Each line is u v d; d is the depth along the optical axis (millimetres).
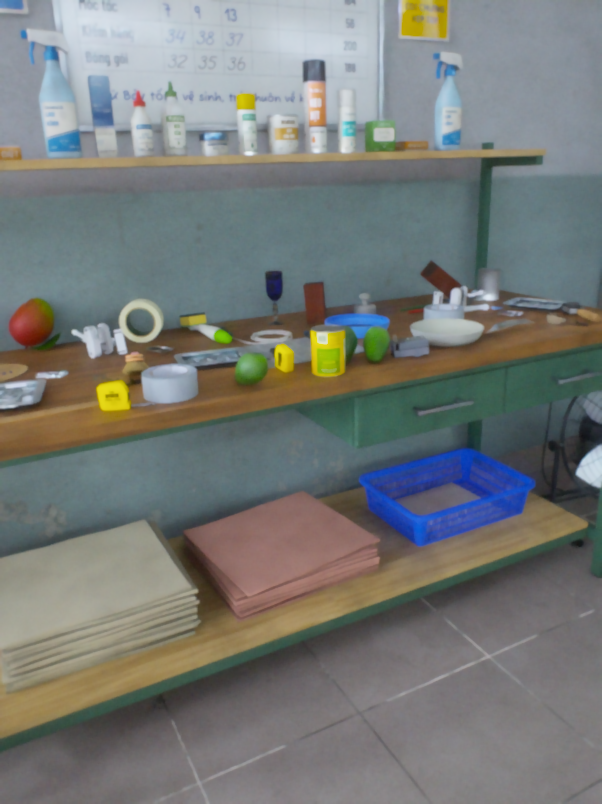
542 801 1442
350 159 1832
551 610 2055
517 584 2187
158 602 1658
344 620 1819
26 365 1674
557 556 2335
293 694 1759
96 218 1857
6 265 1786
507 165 2254
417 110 2224
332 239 2211
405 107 2201
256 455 2304
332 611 1798
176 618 1702
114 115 1800
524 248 2605
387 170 2234
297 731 1643
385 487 2361
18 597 1671
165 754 1590
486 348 1689
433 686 1770
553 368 1829
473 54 2264
